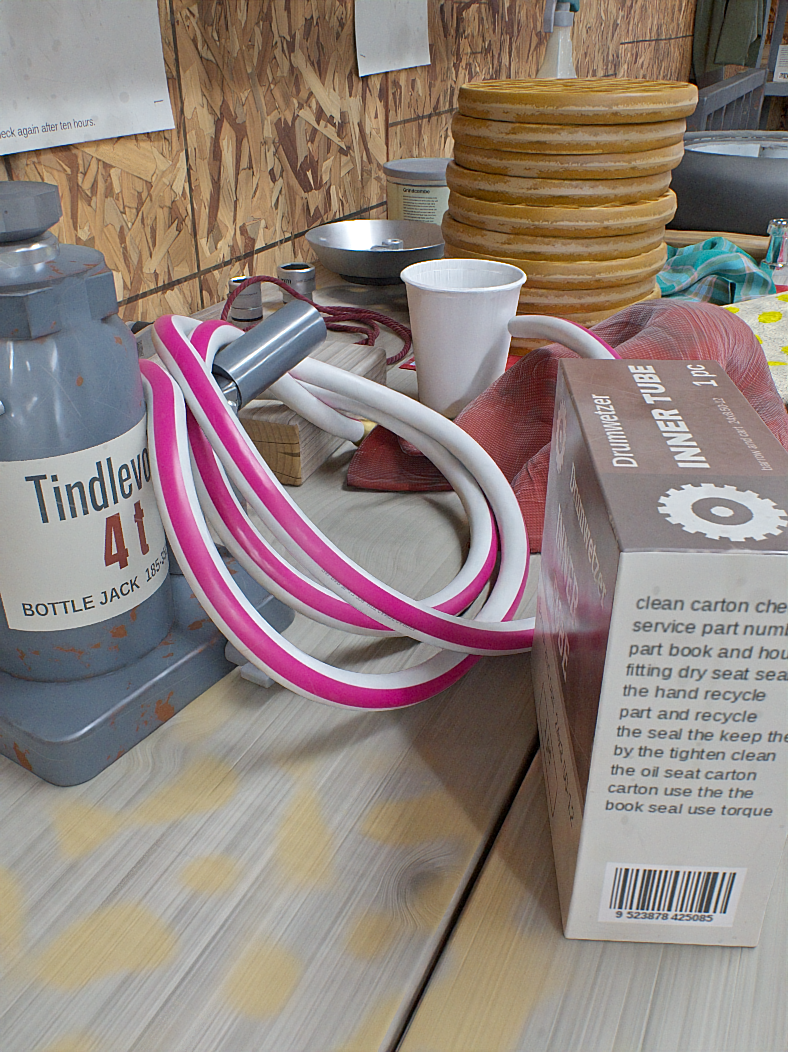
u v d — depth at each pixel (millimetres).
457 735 337
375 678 326
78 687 327
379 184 1139
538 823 300
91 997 247
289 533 321
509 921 267
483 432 516
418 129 1207
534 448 497
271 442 504
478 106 651
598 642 221
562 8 1316
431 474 520
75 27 655
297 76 928
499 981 251
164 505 297
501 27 1396
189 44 772
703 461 238
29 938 263
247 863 286
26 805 307
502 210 658
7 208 268
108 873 283
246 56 846
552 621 304
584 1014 242
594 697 225
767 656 210
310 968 254
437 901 273
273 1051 234
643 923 257
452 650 349
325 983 250
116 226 739
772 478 229
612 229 650
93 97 683
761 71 2490
